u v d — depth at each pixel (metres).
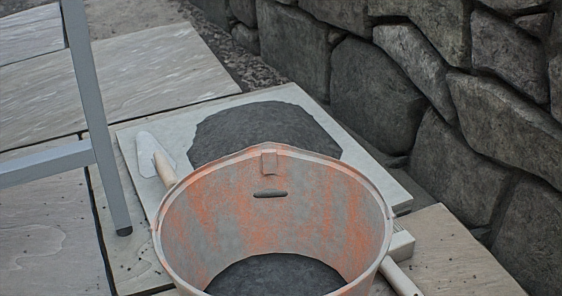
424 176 1.254
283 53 1.727
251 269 0.883
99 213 1.150
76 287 0.978
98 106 0.926
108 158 0.985
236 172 0.846
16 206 1.173
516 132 0.946
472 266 0.981
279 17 1.664
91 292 0.969
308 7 1.511
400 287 0.910
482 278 0.954
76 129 1.437
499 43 0.935
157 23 2.200
